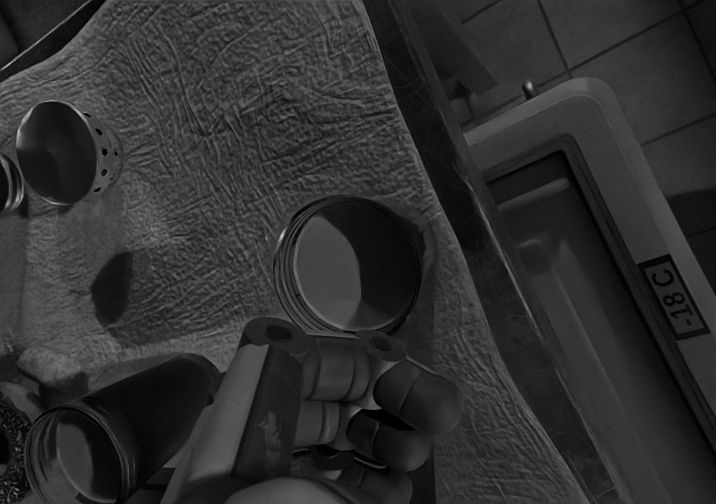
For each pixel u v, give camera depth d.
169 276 0.413
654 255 0.460
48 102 0.387
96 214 0.431
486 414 0.335
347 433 0.134
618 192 0.462
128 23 0.393
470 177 0.329
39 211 0.452
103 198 0.426
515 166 0.499
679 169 1.084
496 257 0.324
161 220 0.409
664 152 1.089
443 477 0.353
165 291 0.417
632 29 1.081
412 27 0.360
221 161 0.380
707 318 0.455
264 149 0.366
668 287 0.458
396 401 0.121
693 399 0.475
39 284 0.463
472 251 0.328
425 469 0.332
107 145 0.385
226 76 0.367
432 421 0.119
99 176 0.383
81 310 0.450
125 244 0.425
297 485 0.067
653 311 0.472
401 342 0.351
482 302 0.331
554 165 0.510
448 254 0.331
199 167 0.389
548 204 0.516
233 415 0.087
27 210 0.456
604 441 0.354
